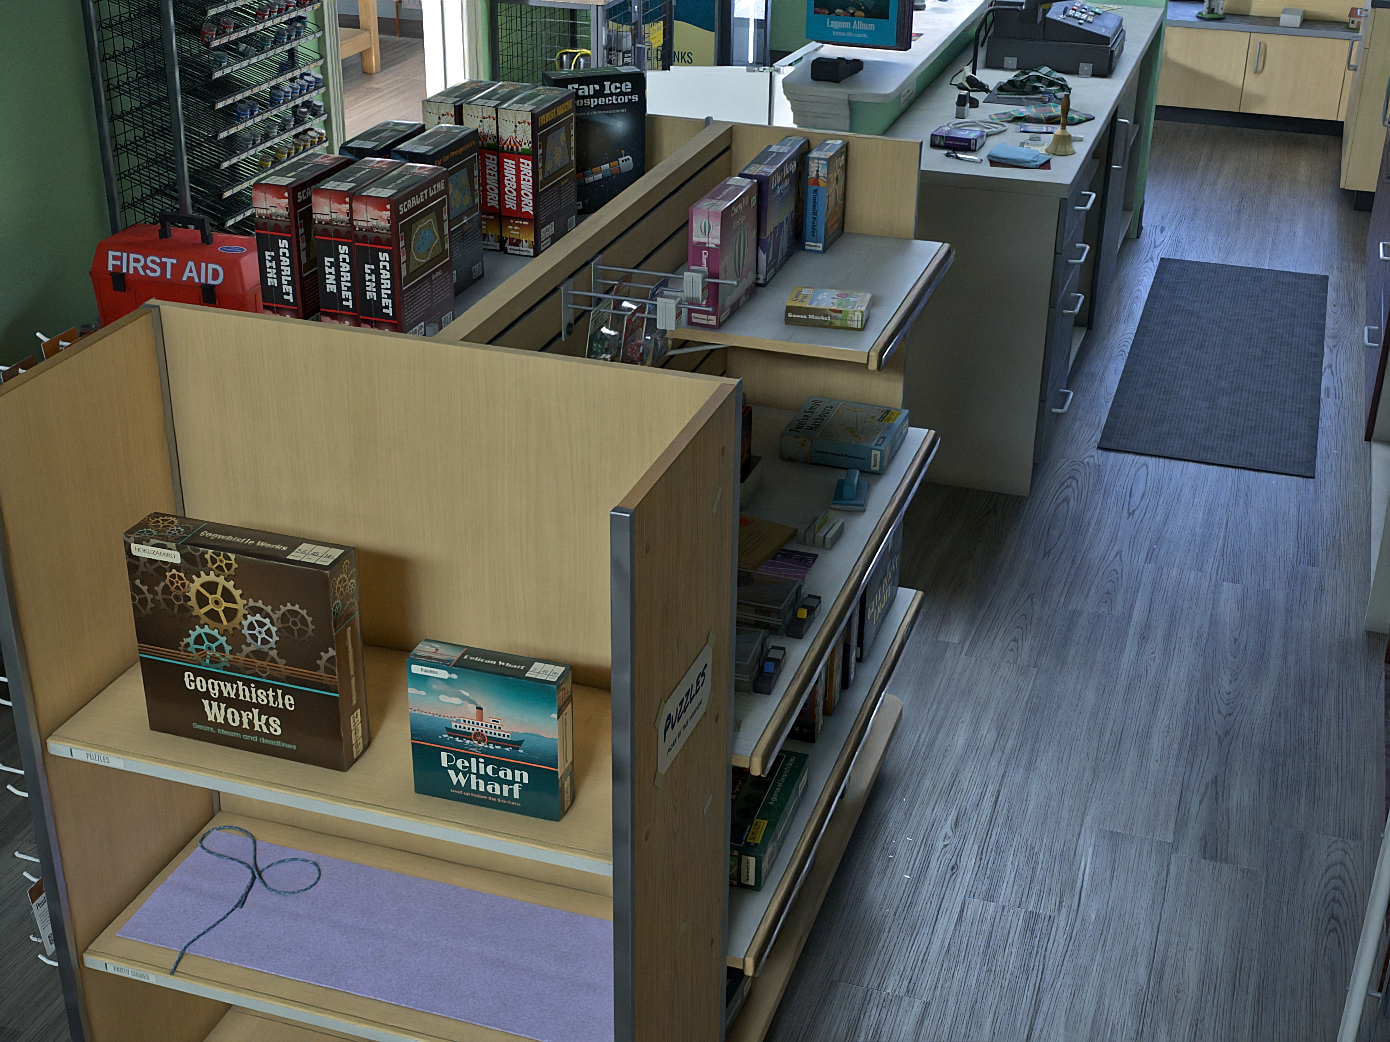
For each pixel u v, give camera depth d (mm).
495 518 2513
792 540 3171
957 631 4462
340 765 2378
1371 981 3336
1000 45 5894
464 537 2543
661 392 2349
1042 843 3697
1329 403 5787
